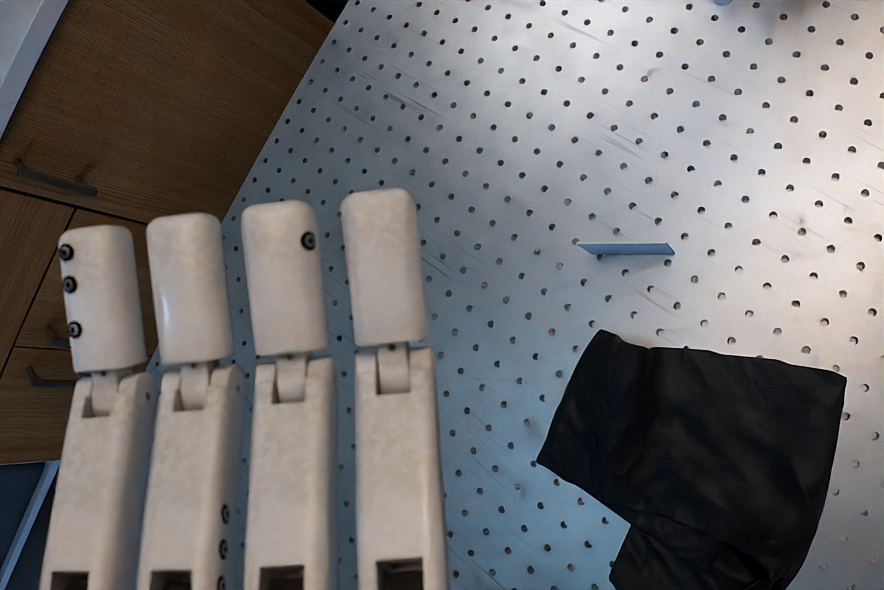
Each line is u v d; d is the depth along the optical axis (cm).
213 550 11.4
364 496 11.6
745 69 53.2
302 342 12.9
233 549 12.2
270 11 100.4
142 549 11.4
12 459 109.4
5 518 121.6
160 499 11.8
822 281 49.0
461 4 66.1
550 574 55.7
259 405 12.7
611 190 57.3
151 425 13.7
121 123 92.2
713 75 54.4
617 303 56.0
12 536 126.1
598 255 57.5
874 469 45.8
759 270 51.2
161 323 13.0
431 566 10.9
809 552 47.1
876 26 48.8
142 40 87.3
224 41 97.4
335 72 72.3
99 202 96.6
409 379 12.7
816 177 49.9
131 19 84.3
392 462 11.9
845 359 47.6
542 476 57.1
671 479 51.7
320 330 13.2
